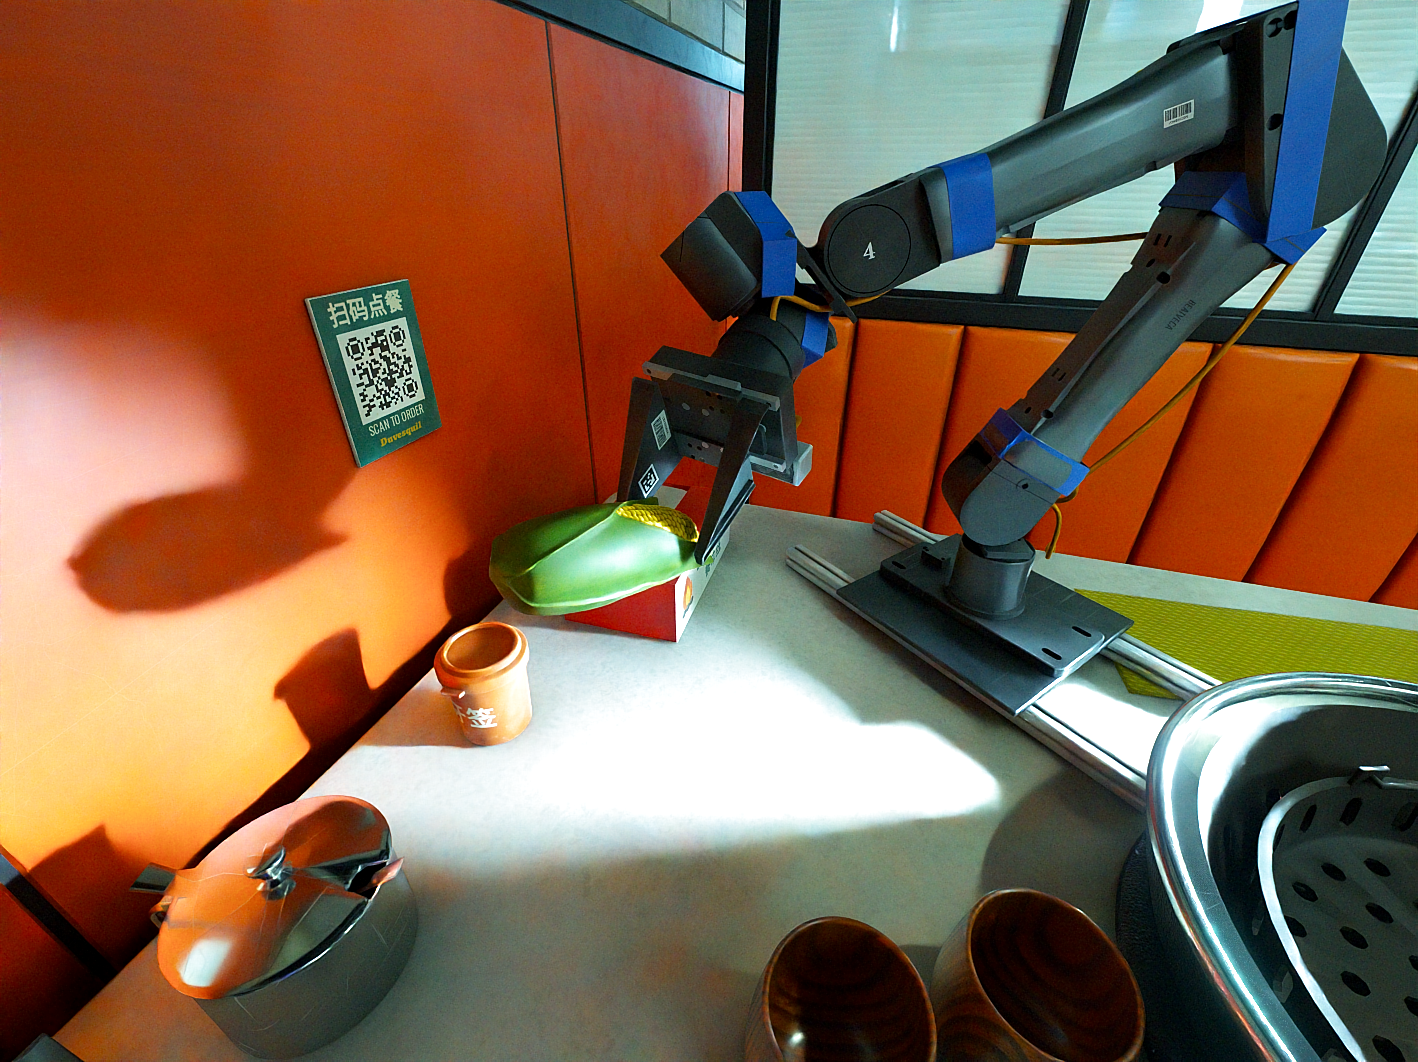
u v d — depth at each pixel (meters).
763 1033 0.240
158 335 0.323
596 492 0.838
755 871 0.374
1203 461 1.024
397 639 0.524
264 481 0.390
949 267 1.055
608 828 0.398
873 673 0.523
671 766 0.440
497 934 0.343
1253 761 0.354
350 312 0.424
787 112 1.021
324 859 0.302
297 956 0.269
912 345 1.085
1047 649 0.498
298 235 0.385
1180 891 0.259
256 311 0.369
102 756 0.330
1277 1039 0.215
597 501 0.845
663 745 0.456
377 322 0.446
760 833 0.396
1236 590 0.630
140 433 0.322
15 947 0.307
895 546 0.700
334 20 0.385
